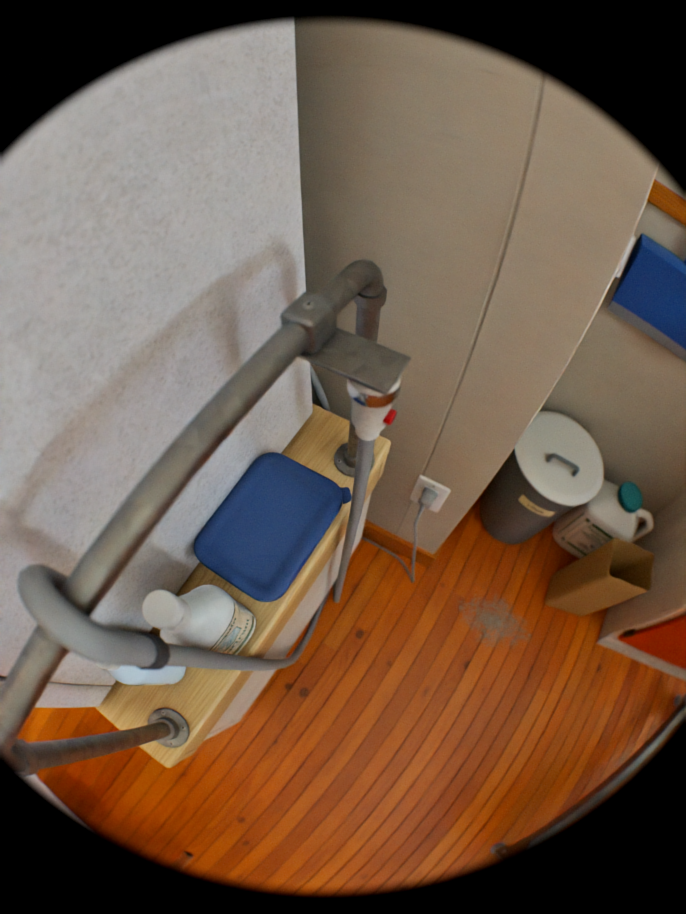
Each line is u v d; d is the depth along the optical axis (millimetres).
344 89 269
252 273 338
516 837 643
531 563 1136
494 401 532
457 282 417
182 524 440
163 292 257
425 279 439
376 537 1159
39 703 282
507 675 960
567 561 1130
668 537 856
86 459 264
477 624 1049
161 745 397
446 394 578
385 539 1134
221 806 757
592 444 901
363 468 390
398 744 874
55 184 133
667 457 834
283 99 224
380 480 901
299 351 260
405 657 1011
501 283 384
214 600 352
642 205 211
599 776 711
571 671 942
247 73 177
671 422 754
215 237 271
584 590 868
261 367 240
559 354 408
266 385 244
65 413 227
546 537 1178
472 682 959
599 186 227
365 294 341
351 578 1135
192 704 433
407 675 983
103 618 359
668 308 532
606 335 731
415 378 588
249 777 818
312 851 678
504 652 998
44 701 290
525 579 1110
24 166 108
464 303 435
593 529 986
